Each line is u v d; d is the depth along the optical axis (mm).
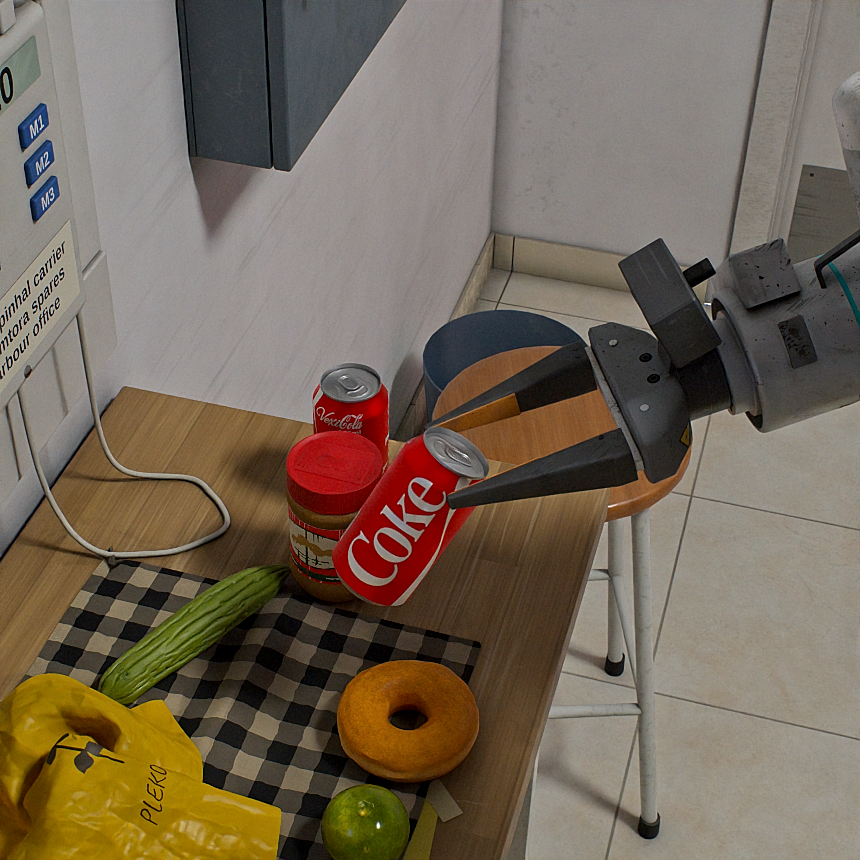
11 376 1066
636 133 2946
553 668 1214
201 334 1679
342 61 1619
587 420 1879
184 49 1472
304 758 1141
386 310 2454
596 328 1065
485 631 1241
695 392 1015
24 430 1247
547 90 2942
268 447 1403
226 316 1744
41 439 1280
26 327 1073
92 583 1270
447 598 1267
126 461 1385
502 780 1132
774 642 2452
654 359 1029
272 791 1119
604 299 3139
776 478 2743
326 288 2106
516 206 3118
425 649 1224
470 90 2733
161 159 1484
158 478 1364
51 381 1277
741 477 2743
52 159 1054
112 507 1340
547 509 1349
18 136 1011
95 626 1235
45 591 1264
